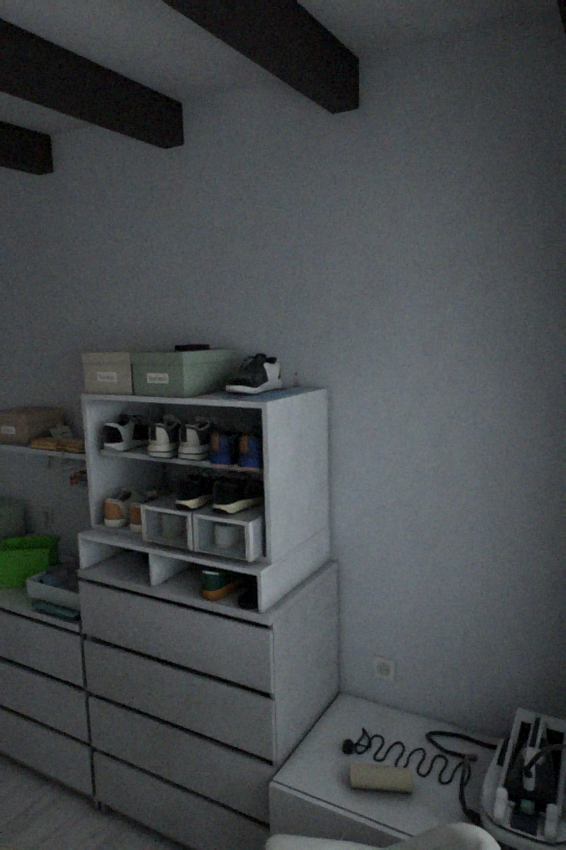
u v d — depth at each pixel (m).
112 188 2.468
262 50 1.498
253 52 1.508
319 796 1.774
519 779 1.558
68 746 2.361
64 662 2.293
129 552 2.328
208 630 1.911
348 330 2.058
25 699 2.454
